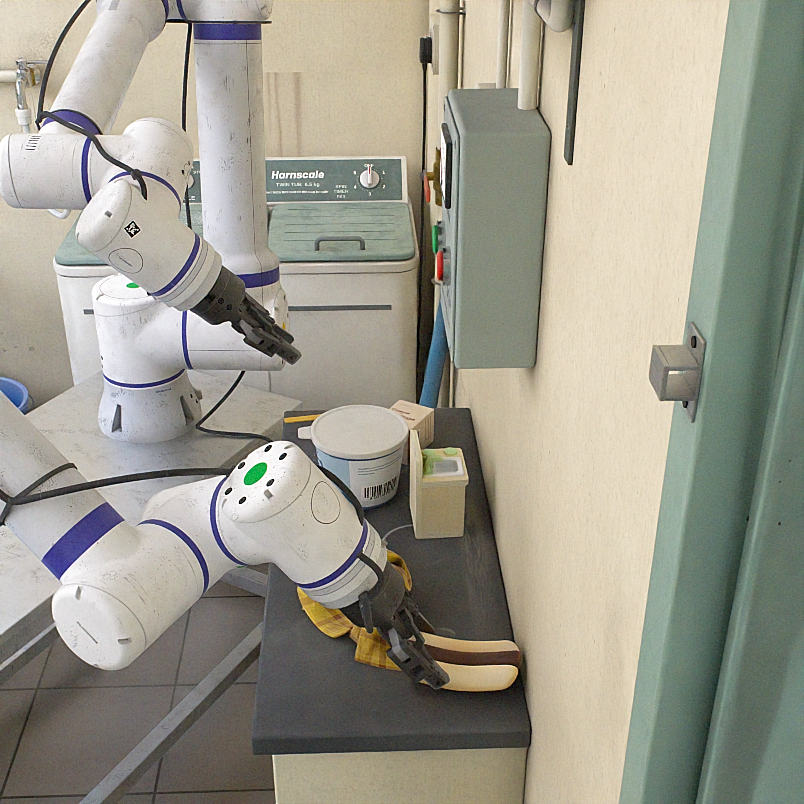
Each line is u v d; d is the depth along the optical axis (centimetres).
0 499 108.5
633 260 74.5
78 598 105.5
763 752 69.7
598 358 86.0
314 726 124.2
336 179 278.4
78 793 219.7
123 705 240.5
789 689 67.2
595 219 86.2
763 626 64.7
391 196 277.6
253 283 202.2
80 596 105.7
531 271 111.1
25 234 295.3
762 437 59.8
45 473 109.0
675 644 66.7
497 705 127.0
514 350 115.3
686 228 62.4
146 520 115.4
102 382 235.6
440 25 185.6
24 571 179.6
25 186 148.3
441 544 153.7
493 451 155.5
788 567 62.6
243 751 229.2
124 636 104.9
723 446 60.0
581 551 94.2
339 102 281.6
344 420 162.5
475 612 141.2
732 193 53.3
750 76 50.6
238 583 258.2
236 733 233.5
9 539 187.1
